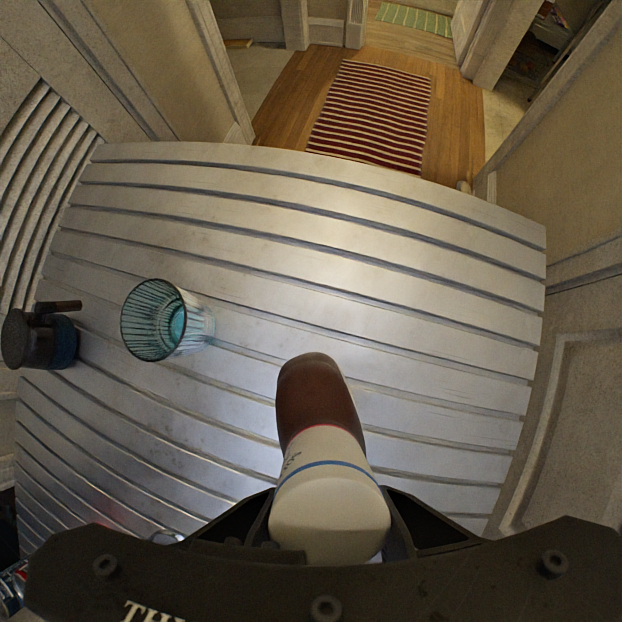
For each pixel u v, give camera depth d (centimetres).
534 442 45.0
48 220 43.4
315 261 32.6
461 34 115.4
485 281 30.9
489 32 89.8
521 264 30.9
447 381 29.6
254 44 141.4
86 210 36.7
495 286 30.8
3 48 18.1
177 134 72.2
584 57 34.4
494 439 28.0
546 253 57.3
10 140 27.8
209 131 90.8
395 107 123.7
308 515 6.8
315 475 7.3
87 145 45.9
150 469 30.1
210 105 83.8
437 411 29.2
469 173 116.1
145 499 29.4
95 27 29.8
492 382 29.1
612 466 24.3
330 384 16.2
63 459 31.6
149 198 35.8
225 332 32.1
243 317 32.2
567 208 49.4
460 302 30.8
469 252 32.1
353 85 127.6
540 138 61.3
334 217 34.5
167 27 47.1
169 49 52.6
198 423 30.7
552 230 55.4
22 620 33.4
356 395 30.1
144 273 34.0
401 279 31.7
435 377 29.8
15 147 29.7
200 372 31.5
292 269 32.6
